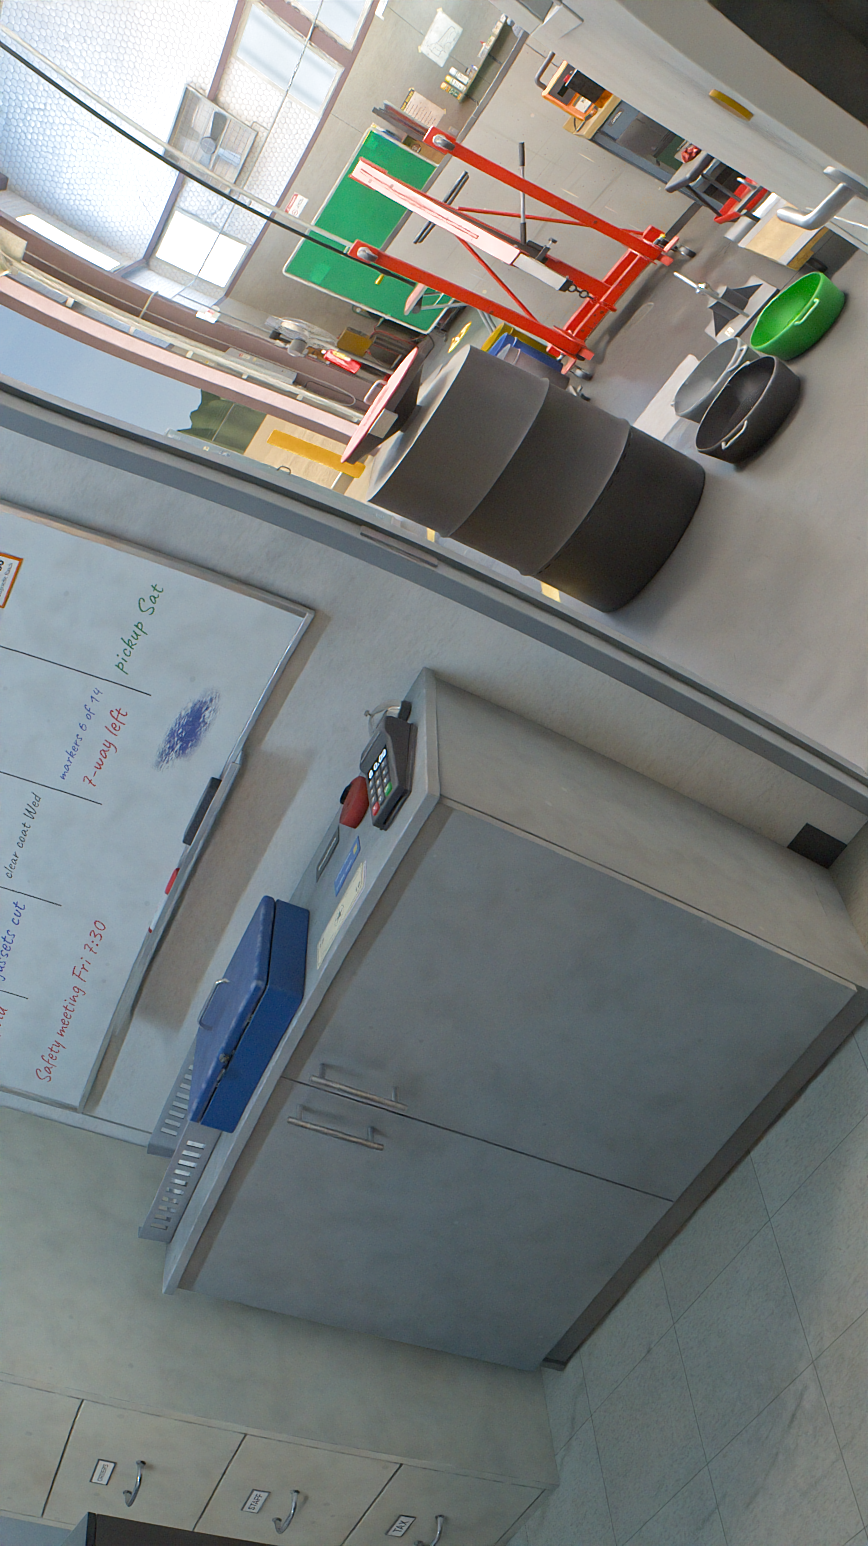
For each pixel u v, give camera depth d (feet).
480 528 10.718
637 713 6.825
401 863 5.682
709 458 11.477
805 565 9.289
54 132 28.419
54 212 29.927
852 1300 6.923
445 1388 8.626
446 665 6.253
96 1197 7.542
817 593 9.024
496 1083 6.879
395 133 31.285
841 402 9.691
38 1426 6.825
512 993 6.455
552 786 6.292
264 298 34.681
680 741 7.042
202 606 5.444
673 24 2.236
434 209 13.083
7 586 4.857
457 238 14.444
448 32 29.270
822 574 9.048
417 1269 7.805
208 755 6.122
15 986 6.727
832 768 7.566
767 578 9.708
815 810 7.655
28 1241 6.994
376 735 5.751
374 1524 8.552
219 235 32.075
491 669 6.355
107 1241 7.421
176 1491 7.674
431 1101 6.840
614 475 10.673
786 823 7.675
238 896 6.919
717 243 14.301
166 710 5.819
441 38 29.349
